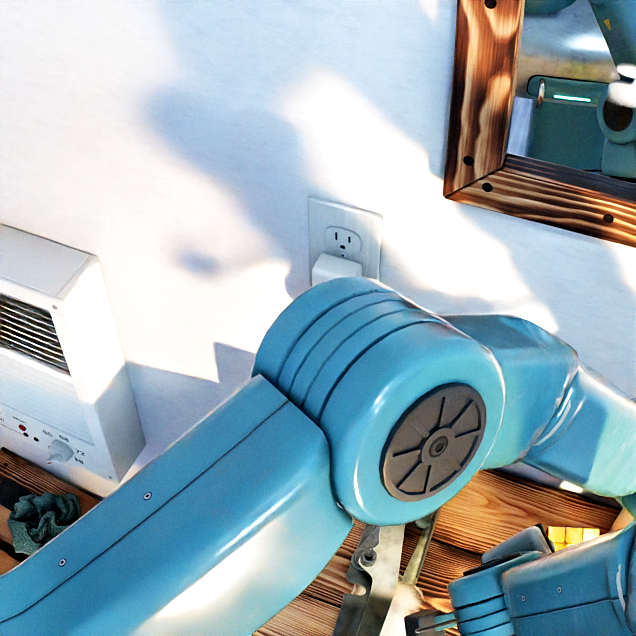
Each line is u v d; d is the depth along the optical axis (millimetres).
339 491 347
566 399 400
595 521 795
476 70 587
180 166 853
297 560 353
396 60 645
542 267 683
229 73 745
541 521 814
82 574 358
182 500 362
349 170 739
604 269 646
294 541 349
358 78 675
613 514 795
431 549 823
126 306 1063
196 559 337
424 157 686
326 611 796
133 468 1360
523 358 383
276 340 399
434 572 802
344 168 741
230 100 764
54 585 361
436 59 624
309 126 734
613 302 660
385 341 355
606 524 789
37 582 368
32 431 1270
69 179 963
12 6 838
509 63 568
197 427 393
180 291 983
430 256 747
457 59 591
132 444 1233
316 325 386
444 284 758
